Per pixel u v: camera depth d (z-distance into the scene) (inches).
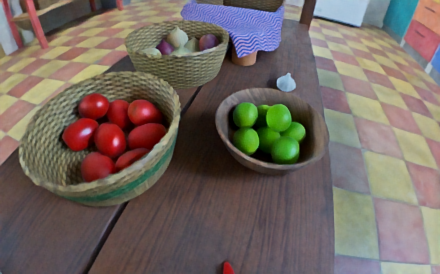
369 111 32.81
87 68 39.84
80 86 14.86
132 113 14.02
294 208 12.23
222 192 12.91
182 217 11.62
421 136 28.87
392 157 25.31
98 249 10.28
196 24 25.26
